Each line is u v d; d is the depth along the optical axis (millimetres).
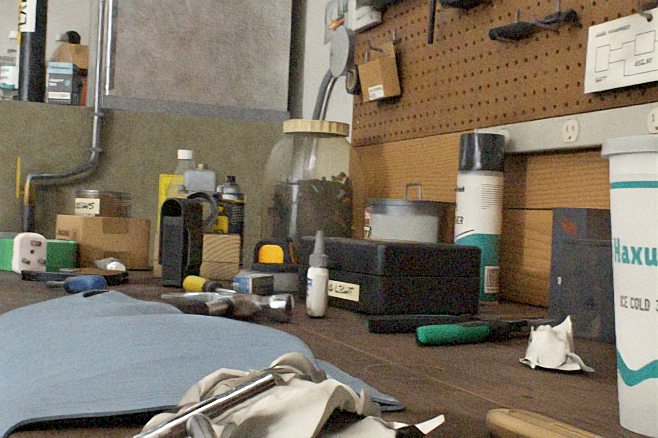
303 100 2293
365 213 1563
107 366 505
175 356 520
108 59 2084
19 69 2069
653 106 1014
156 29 2123
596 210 1012
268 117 2223
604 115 1094
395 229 1328
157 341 530
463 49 1481
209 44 2170
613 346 857
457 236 1263
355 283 1065
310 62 2255
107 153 2068
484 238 1242
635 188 483
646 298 480
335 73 1974
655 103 1012
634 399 491
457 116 1490
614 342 874
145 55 2115
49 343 552
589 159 1163
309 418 398
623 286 496
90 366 509
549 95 1249
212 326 554
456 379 635
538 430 426
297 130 1664
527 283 1282
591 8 1170
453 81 1508
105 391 473
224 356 527
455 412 522
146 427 407
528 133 1245
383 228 1340
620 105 1109
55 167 2027
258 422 399
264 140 2204
